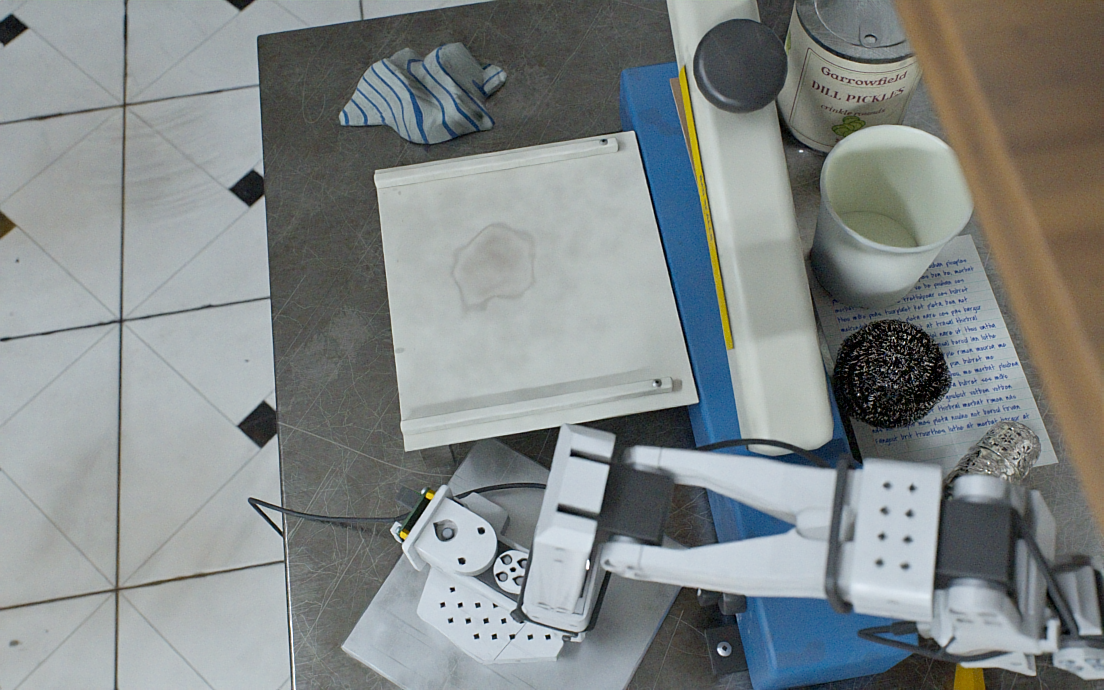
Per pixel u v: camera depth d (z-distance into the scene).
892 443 0.731
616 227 0.736
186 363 1.769
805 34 0.749
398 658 0.667
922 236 0.776
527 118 0.857
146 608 1.597
